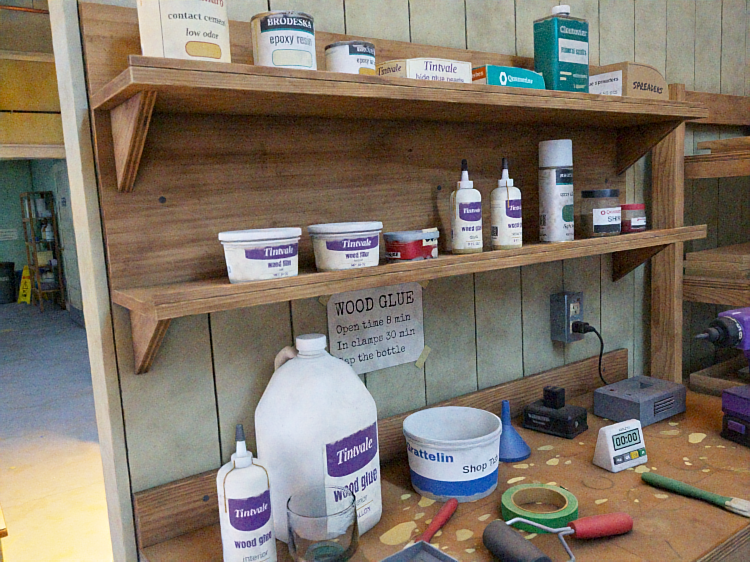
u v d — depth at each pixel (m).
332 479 0.862
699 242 1.780
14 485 3.295
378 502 0.942
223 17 0.788
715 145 1.590
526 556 0.777
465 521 0.942
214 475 0.969
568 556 0.839
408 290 1.181
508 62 1.271
